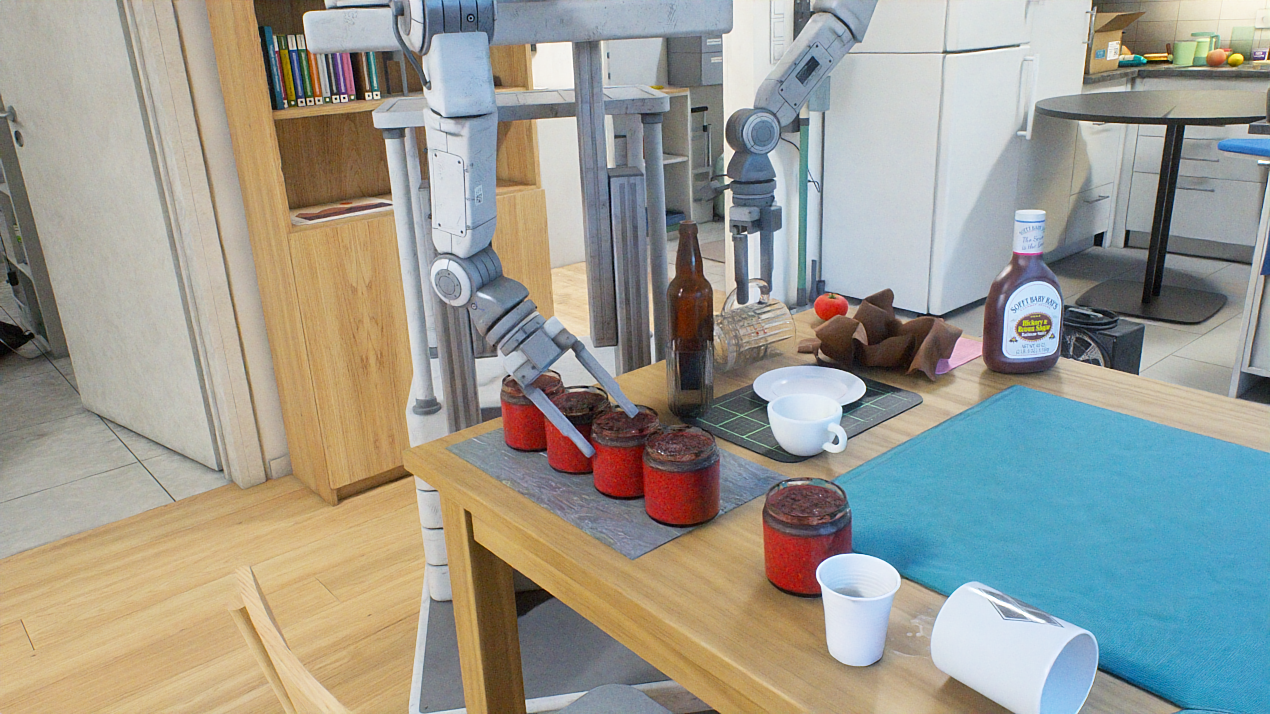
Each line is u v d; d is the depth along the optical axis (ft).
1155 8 16.789
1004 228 13.552
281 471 9.477
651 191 5.515
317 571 7.830
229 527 8.585
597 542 3.366
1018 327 4.570
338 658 6.748
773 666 2.698
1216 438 3.933
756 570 3.157
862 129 13.124
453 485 3.843
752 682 2.670
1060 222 15.117
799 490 3.100
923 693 2.569
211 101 8.316
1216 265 15.155
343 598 7.443
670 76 18.912
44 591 7.737
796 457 3.912
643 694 4.034
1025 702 2.334
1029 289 4.533
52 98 9.459
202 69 8.212
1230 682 2.542
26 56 9.542
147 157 8.604
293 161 8.764
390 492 9.079
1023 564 3.100
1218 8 16.074
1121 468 3.690
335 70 8.303
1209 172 15.085
